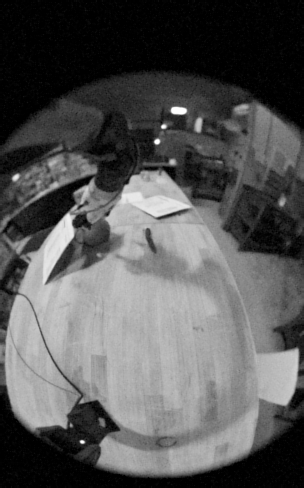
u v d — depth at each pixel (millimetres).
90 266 345
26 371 113
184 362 202
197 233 446
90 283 309
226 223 1751
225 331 236
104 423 87
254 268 1361
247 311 1017
